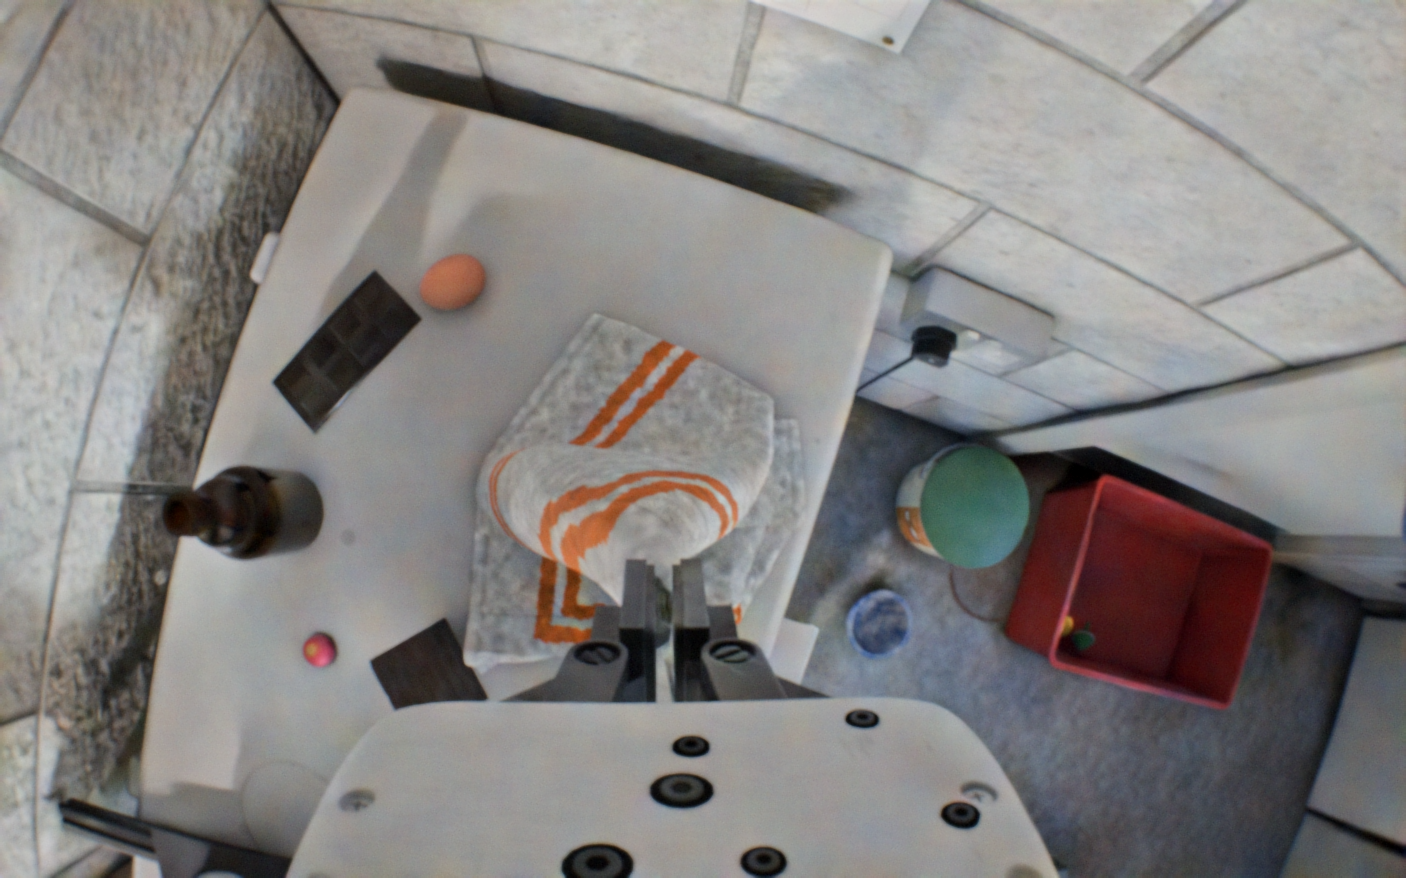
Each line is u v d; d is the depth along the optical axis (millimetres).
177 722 574
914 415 1496
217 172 620
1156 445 1173
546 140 635
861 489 1493
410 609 599
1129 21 329
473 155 630
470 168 629
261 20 582
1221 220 463
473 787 93
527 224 629
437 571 603
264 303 609
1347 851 1249
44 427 478
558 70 614
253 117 642
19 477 456
